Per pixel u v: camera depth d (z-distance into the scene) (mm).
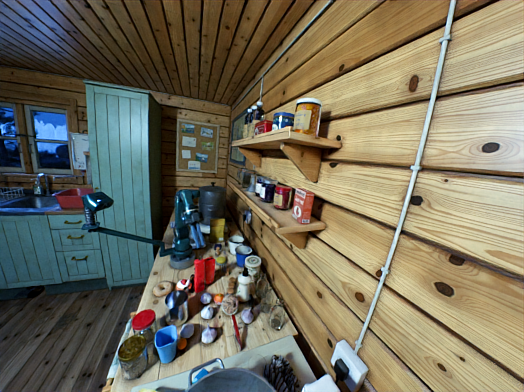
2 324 1061
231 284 833
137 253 1553
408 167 339
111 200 671
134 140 1342
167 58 1092
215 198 1337
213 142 2121
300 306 661
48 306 1266
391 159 357
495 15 209
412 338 302
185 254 938
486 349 213
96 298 1428
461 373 234
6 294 1232
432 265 283
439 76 270
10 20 745
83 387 848
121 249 1488
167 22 766
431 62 284
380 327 363
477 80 231
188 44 928
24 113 1398
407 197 319
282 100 840
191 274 901
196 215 693
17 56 1106
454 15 253
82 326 1172
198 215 699
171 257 951
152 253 1606
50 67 1280
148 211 1508
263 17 697
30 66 1267
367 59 410
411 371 304
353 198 449
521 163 195
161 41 910
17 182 1459
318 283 568
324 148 558
